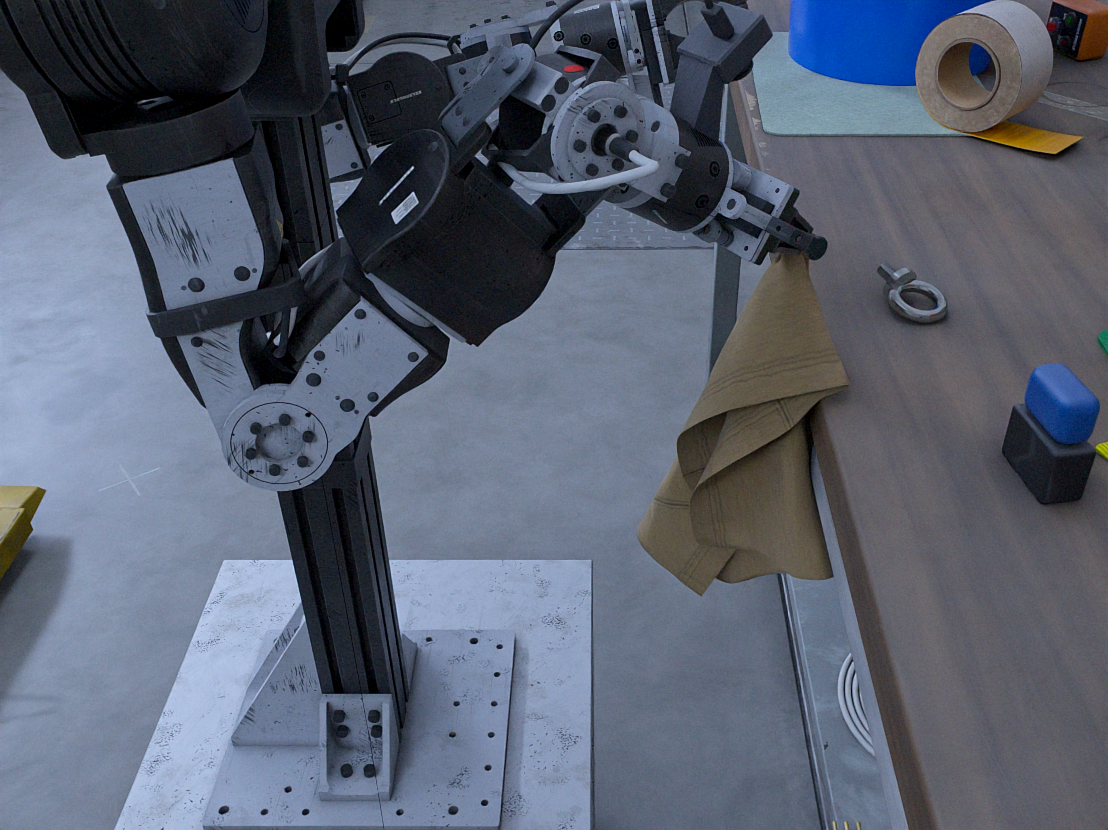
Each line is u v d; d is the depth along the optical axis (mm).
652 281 2666
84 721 1627
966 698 498
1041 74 985
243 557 1903
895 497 612
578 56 556
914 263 831
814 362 684
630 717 1608
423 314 565
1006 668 512
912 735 484
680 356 2392
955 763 471
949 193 928
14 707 1652
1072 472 591
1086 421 576
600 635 1738
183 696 1055
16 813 1505
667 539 867
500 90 519
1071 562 568
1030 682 505
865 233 873
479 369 2367
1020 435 617
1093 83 1129
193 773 985
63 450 2164
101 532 1965
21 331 2534
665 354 2400
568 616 1128
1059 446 589
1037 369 600
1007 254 838
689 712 1613
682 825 1464
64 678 1694
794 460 734
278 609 1145
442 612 1136
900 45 1107
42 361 2429
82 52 460
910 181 950
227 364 548
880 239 864
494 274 558
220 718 1033
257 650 1100
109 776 1548
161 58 460
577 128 517
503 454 2122
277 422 560
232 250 521
